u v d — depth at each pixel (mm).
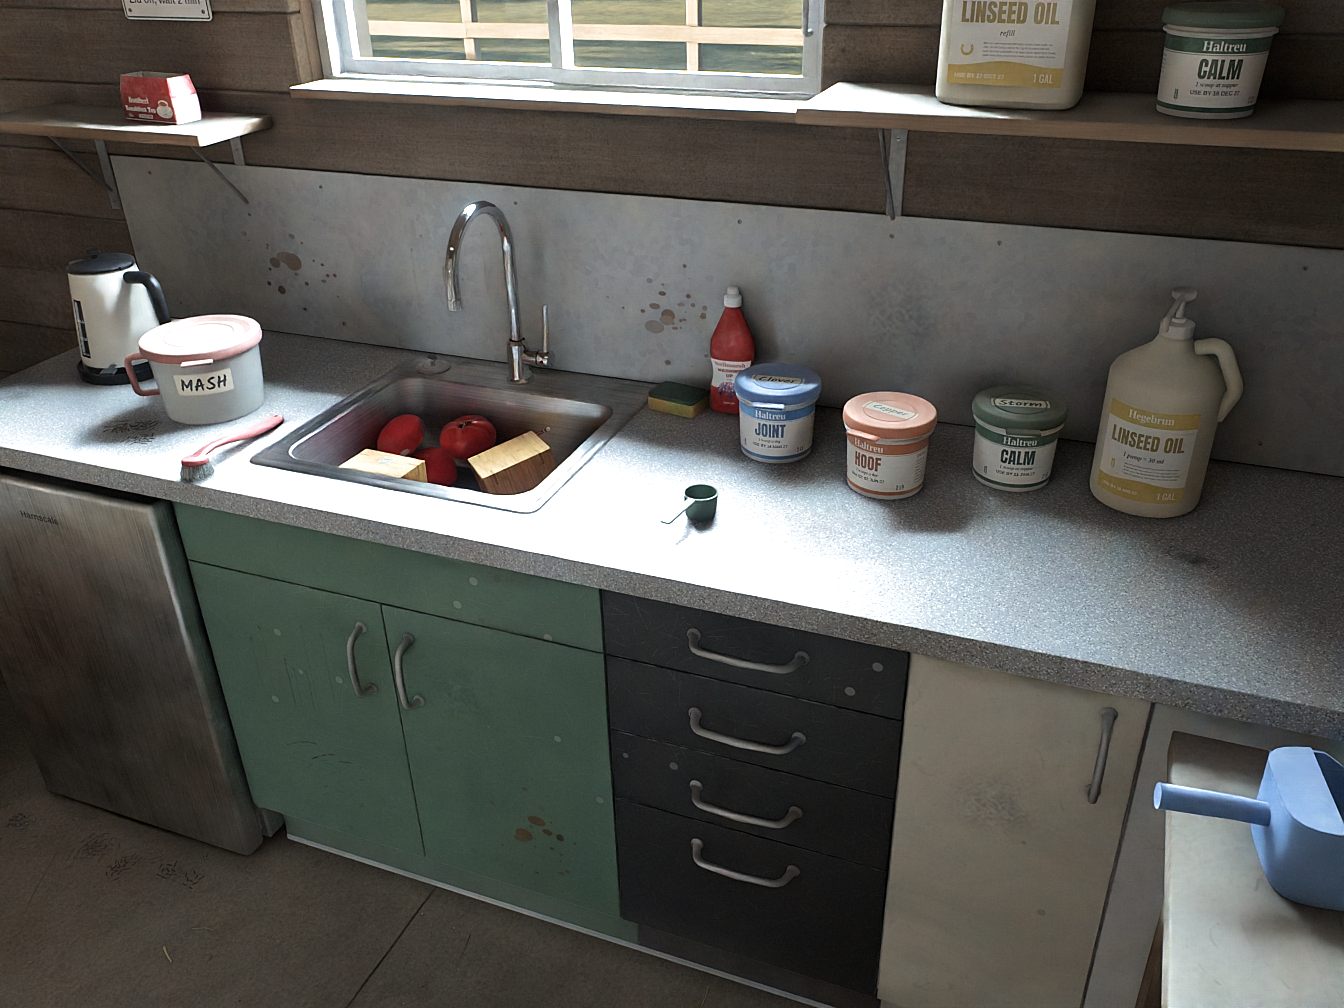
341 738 2029
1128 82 1601
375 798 2074
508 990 2025
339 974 2062
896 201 1796
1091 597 1467
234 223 2315
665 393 1999
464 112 2009
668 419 1979
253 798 2225
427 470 2071
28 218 2534
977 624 1420
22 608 2145
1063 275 1753
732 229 1920
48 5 2240
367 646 1885
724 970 2032
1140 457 1603
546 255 2078
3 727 2695
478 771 1929
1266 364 1703
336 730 2023
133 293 2141
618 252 2020
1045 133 1450
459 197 2089
